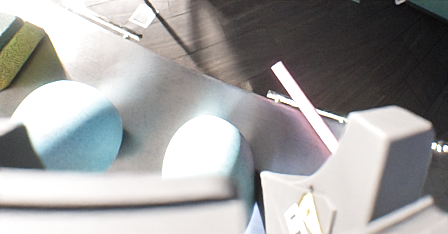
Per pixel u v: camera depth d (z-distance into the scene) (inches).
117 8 41.89
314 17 53.19
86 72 5.19
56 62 5.10
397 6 65.32
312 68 44.40
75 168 2.74
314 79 42.94
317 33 50.36
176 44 40.62
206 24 44.91
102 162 3.19
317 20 52.83
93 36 5.83
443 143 9.77
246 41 44.75
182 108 5.35
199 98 5.62
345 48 49.62
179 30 42.56
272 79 40.99
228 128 4.00
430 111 44.09
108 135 3.47
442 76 51.71
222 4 49.01
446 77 51.85
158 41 40.02
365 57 49.39
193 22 44.45
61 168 2.60
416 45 56.49
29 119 2.74
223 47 42.70
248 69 41.14
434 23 65.49
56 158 2.60
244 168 3.38
